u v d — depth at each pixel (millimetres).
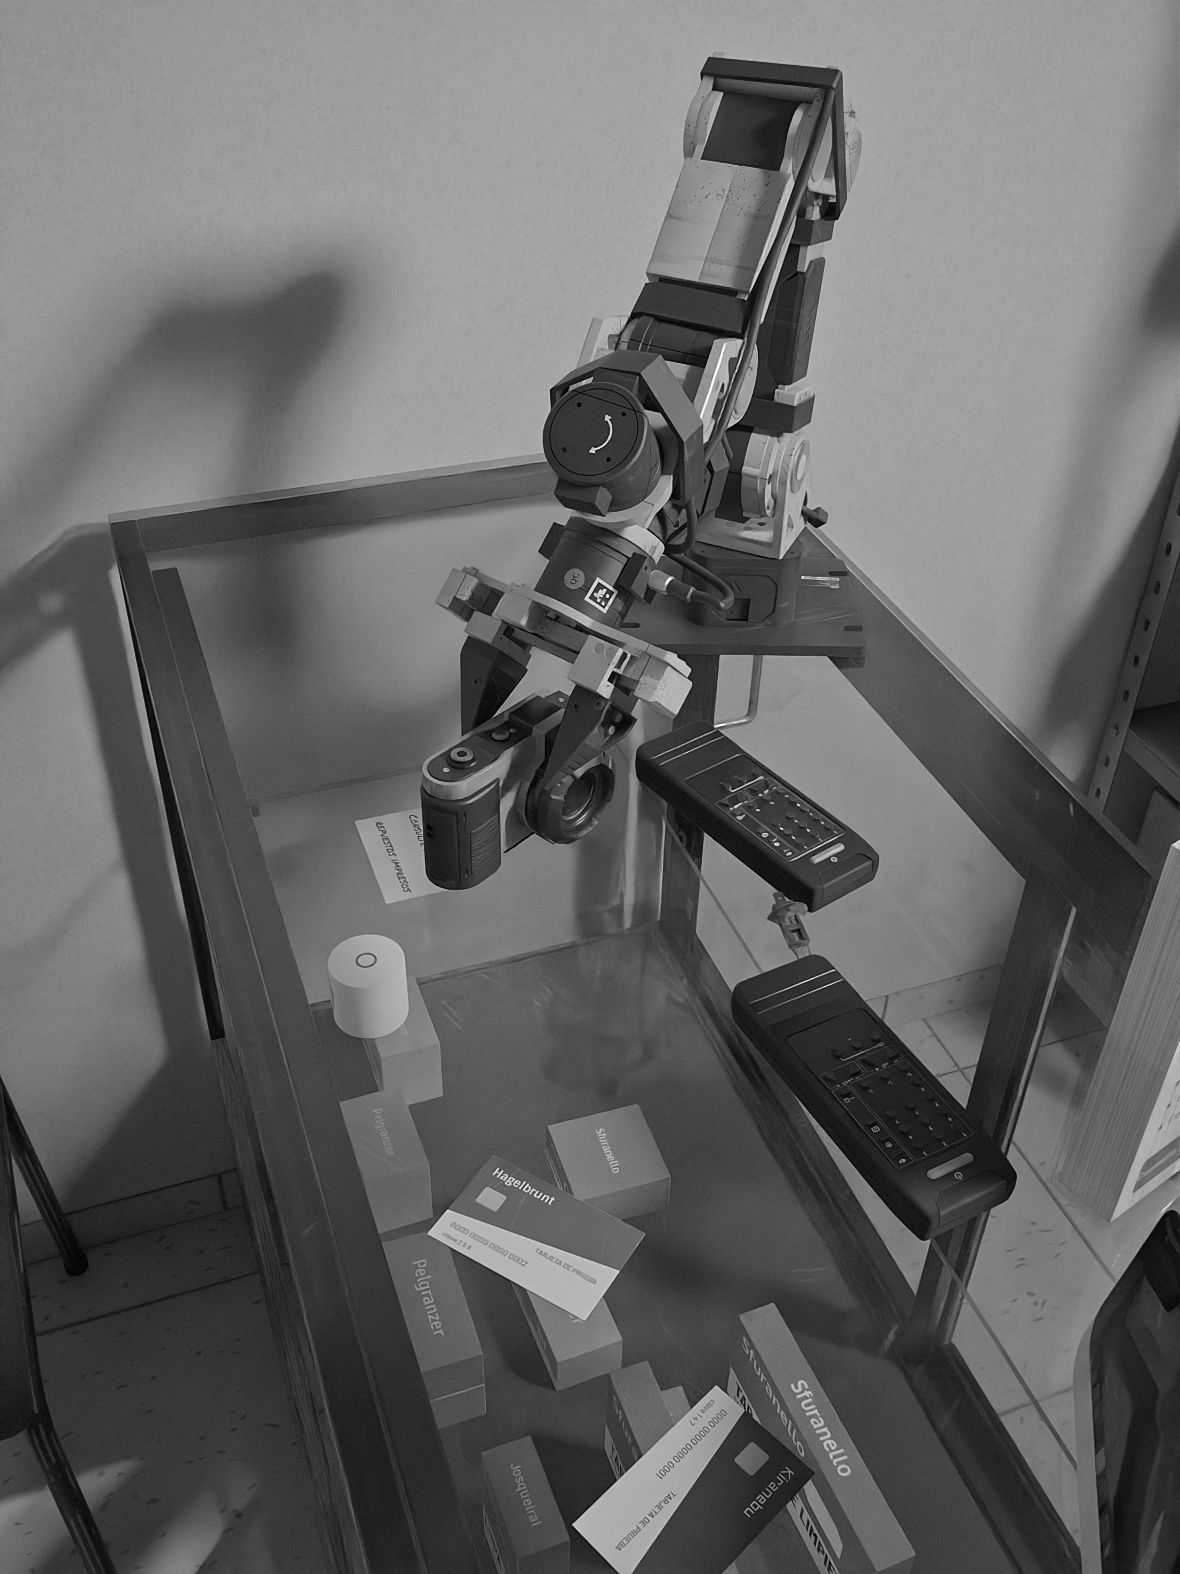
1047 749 1873
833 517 1540
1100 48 1335
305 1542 1525
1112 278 1487
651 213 1280
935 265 1407
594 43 1180
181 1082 1687
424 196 1204
